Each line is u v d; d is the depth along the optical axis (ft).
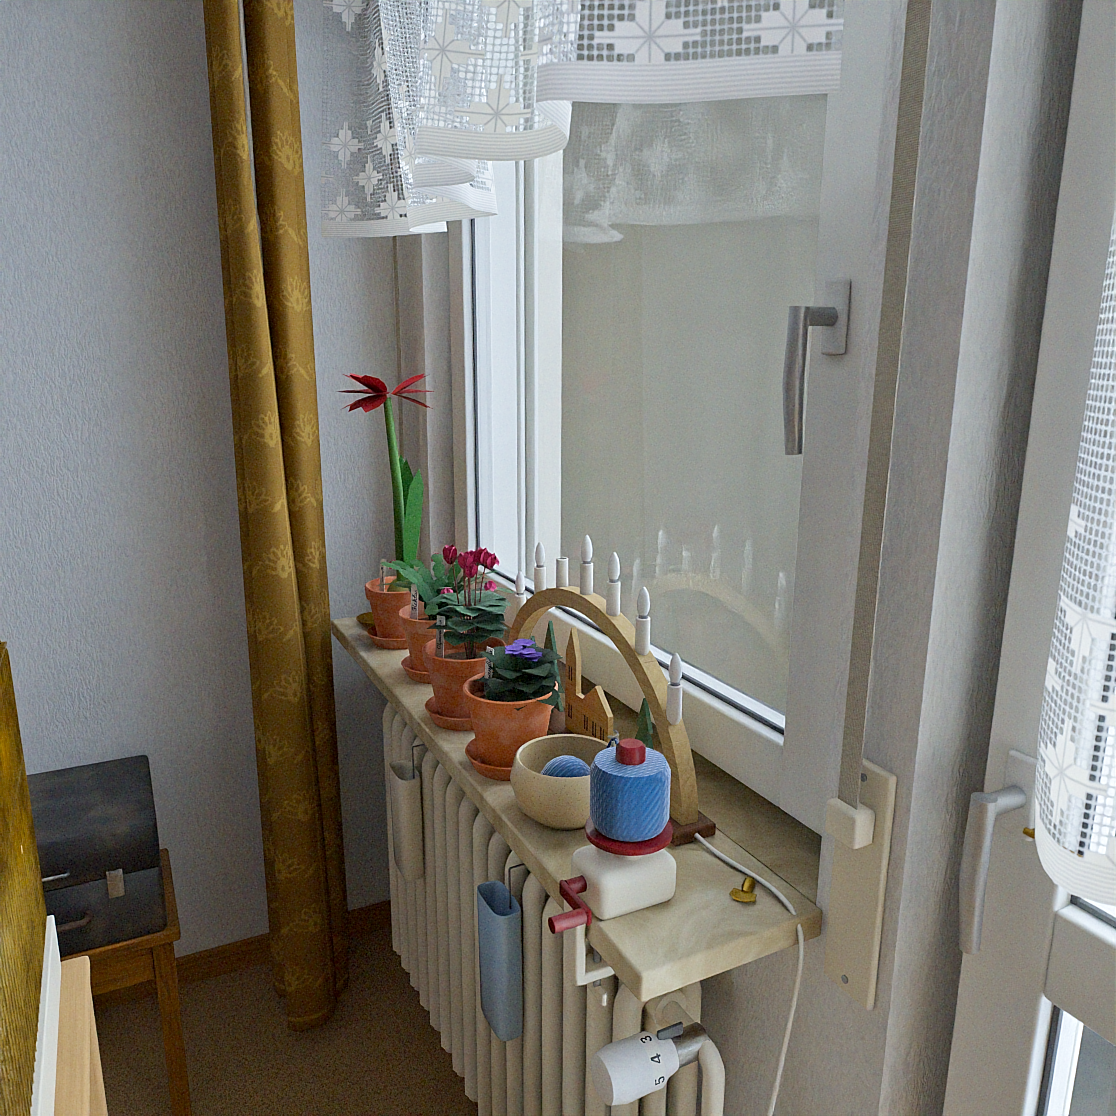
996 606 2.487
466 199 3.926
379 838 7.106
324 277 6.028
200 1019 6.259
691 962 2.643
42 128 5.154
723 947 2.694
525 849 3.249
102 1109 3.073
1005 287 2.239
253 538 5.360
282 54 5.013
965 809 2.619
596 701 3.822
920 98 2.143
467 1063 4.868
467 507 5.764
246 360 5.150
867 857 2.632
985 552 2.418
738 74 2.248
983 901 2.295
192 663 6.165
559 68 2.332
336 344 6.156
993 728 2.390
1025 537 2.249
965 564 2.391
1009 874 2.391
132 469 5.741
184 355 5.739
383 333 6.286
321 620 5.991
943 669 2.441
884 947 2.649
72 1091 2.471
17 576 5.573
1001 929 2.432
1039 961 2.336
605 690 4.330
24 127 5.115
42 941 2.708
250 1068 5.837
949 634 2.421
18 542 5.536
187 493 5.921
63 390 5.475
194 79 5.445
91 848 4.842
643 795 2.718
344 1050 5.993
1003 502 2.408
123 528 5.790
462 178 3.457
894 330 2.282
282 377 5.345
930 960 2.699
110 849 4.889
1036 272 2.279
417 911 5.455
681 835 3.224
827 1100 2.952
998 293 2.232
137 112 5.348
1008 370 2.308
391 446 5.168
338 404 6.247
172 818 6.327
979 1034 2.534
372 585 5.461
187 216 5.582
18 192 5.166
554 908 3.665
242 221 4.994
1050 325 2.134
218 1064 5.867
